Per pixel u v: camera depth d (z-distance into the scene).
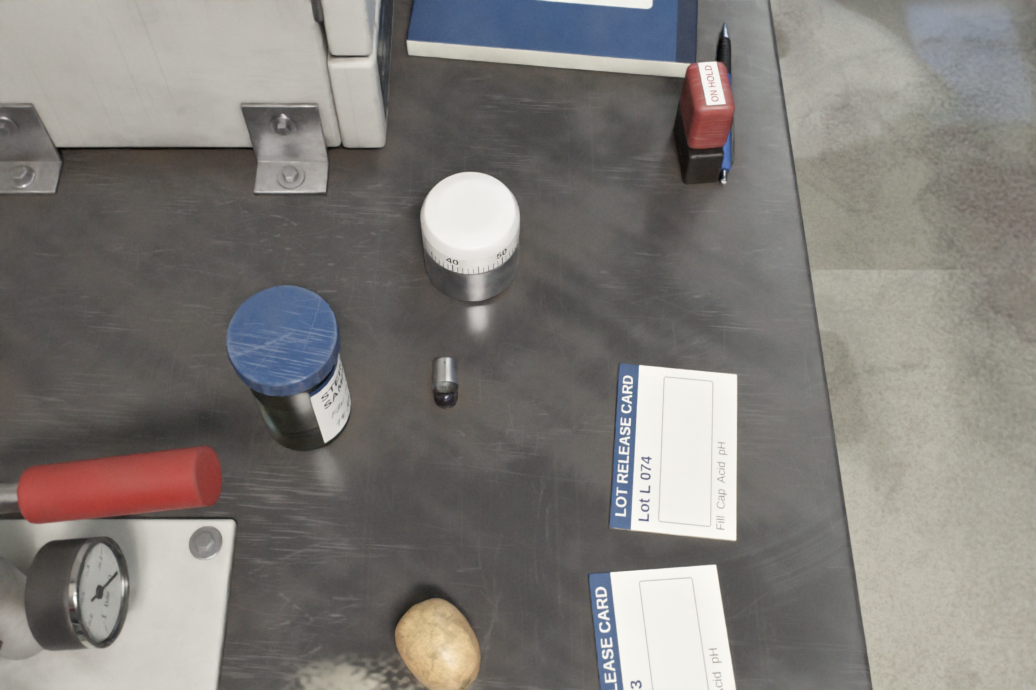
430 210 0.695
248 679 0.622
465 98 0.813
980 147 1.924
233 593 0.644
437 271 0.715
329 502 0.670
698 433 0.689
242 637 0.632
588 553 0.656
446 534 0.661
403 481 0.676
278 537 0.660
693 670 0.622
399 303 0.733
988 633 1.538
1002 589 1.567
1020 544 1.597
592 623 0.637
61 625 0.534
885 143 1.927
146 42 0.686
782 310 0.732
